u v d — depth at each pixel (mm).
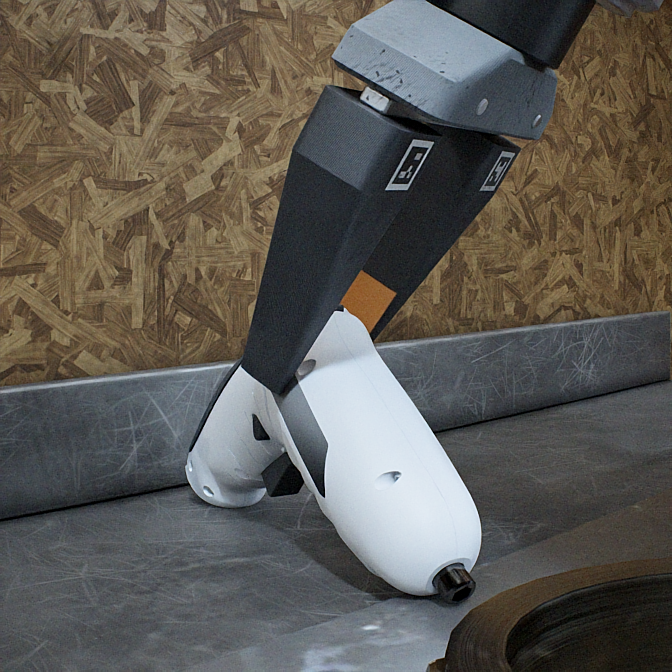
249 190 544
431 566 311
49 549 392
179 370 498
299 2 561
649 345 819
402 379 610
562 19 317
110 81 480
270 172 554
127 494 479
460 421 650
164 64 501
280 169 558
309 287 327
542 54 322
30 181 453
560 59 331
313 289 327
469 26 311
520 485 489
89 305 480
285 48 556
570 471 515
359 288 404
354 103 294
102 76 476
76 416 458
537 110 365
